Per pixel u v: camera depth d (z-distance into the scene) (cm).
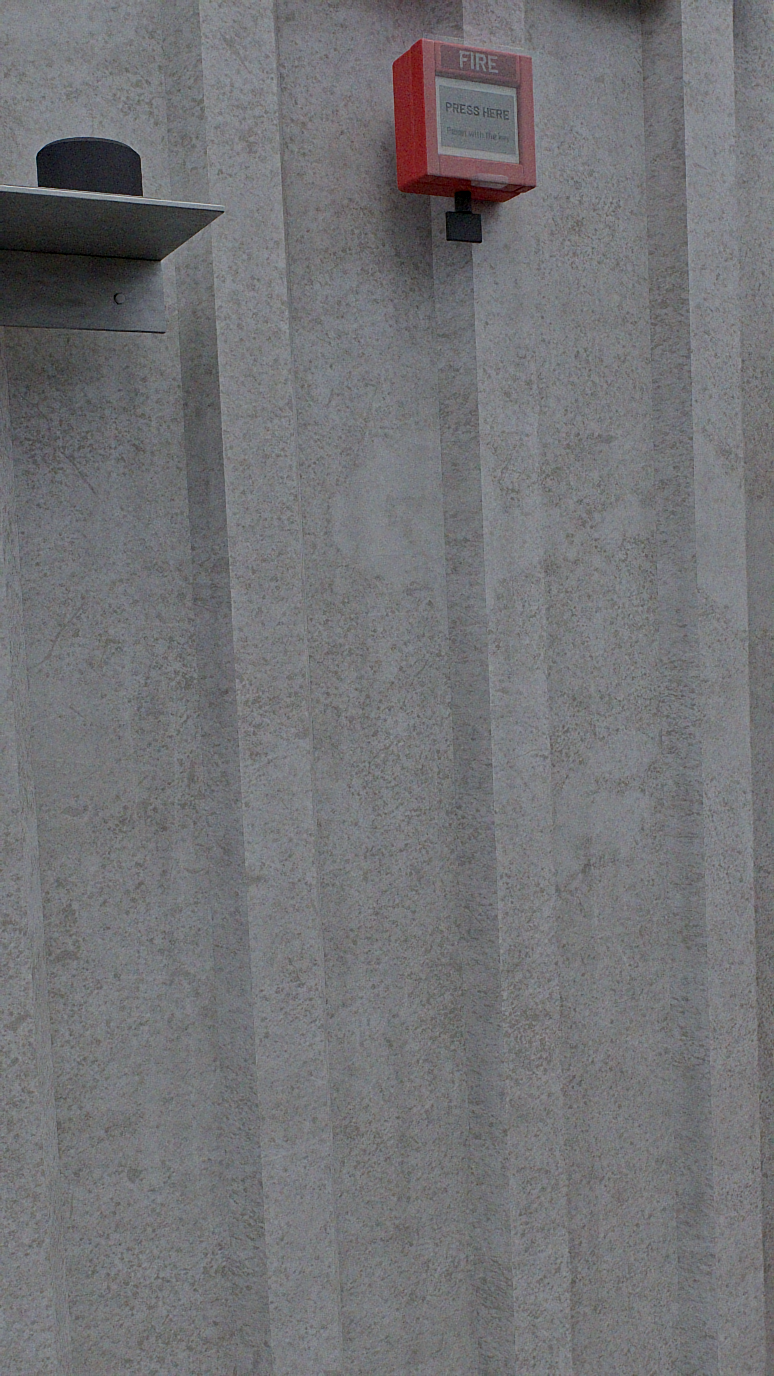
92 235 79.0
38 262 82.2
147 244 81.6
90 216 75.0
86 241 80.3
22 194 70.4
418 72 89.6
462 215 94.1
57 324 82.9
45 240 79.7
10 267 81.4
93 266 83.8
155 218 76.0
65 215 74.6
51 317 82.7
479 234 94.8
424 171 89.8
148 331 85.6
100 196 72.2
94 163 75.0
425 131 89.5
